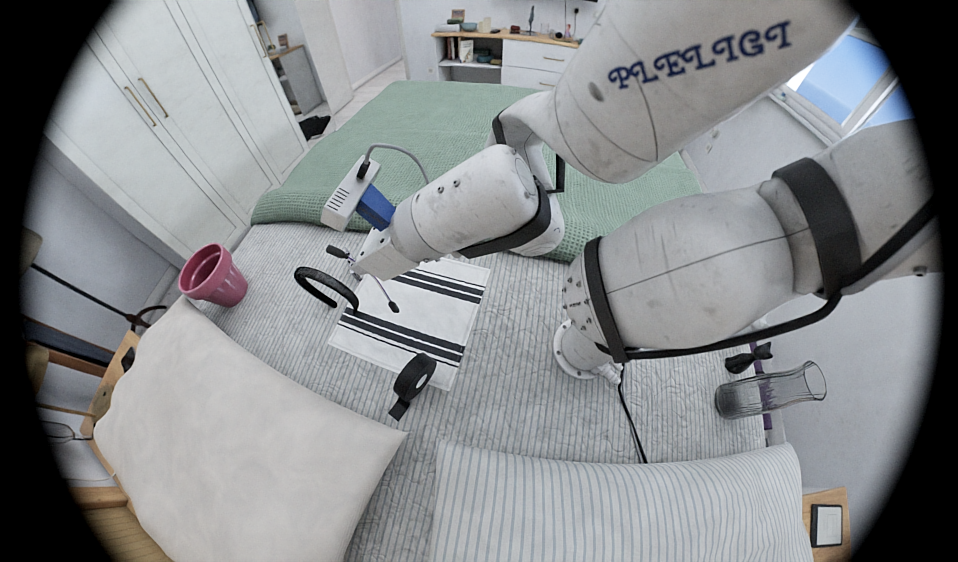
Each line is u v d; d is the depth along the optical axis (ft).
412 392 1.306
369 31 8.945
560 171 0.857
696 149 6.258
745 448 1.173
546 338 1.632
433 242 0.800
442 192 0.710
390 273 1.024
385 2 9.041
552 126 0.466
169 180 2.916
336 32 6.863
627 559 0.629
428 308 1.728
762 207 0.348
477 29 5.883
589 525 0.737
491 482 0.887
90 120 1.461
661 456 1.221
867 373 1.617
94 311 2.583
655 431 1.303
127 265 3.217
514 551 0.685
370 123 3.104
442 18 6.185
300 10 5.006
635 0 0.209
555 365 1.541
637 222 0.490
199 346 1.072
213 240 4.087
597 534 0.706
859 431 1.514
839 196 0.221
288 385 1.108
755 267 0.301
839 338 2.117
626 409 1.367
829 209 0.236
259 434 0.881
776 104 3.272
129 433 0.720
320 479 0.859
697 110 0.263
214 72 3.016
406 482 1.181
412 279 1.843
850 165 0.202
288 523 0.715
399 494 1.144
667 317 0.433
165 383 0.918
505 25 6.144
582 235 1.838
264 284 1.803
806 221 0.286
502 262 1.932
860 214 0.198
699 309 0.366
